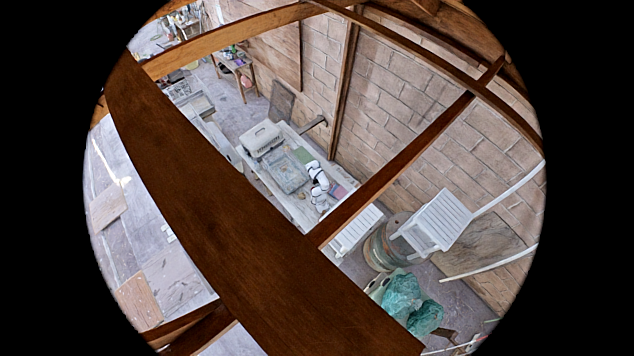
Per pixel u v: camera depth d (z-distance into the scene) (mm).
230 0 2915
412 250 1956
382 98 2036
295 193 2373
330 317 417
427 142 664
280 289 440
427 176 2169
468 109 1436
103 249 2632
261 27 1182
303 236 499
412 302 1428
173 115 684
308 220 2219
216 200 536
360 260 2780
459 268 2418
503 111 721
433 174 2086
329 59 2265
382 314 421
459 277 2317
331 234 509
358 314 421
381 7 1532
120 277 2527
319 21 2018
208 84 4528
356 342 394
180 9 5319
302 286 445
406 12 1429
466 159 1687
